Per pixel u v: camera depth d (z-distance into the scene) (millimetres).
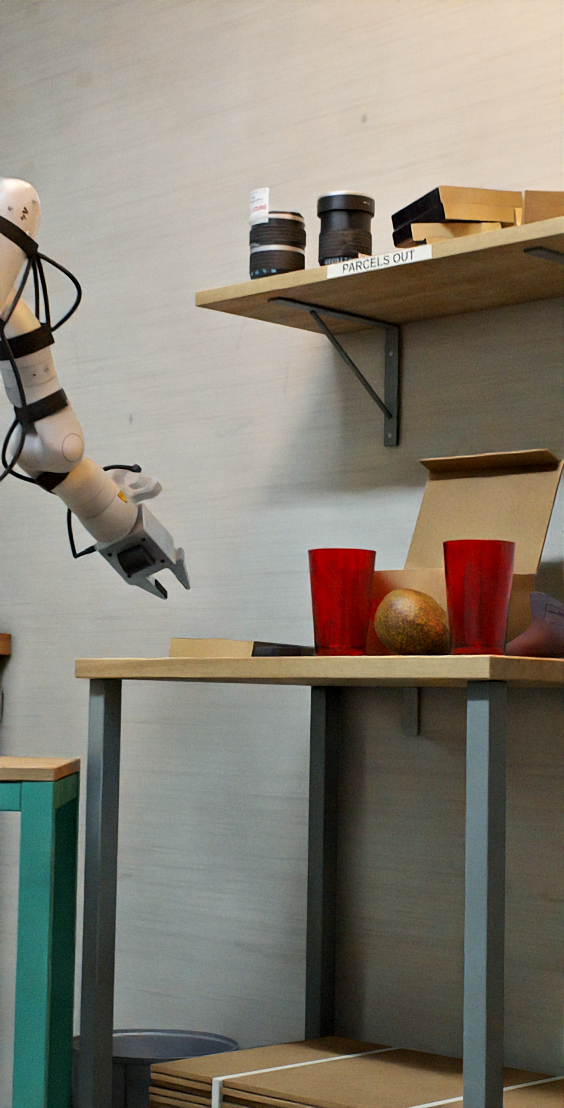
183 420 2984
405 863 2599
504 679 1956
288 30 2880
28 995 2097
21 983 2098
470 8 2628
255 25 2933
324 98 2816
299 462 2798
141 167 3100
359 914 2651
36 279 2565
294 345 2823
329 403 2763
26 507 3250
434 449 2616
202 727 2903
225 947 2833
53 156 3268
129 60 3142
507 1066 2454
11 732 3234
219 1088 2264
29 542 3237
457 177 2623
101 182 3171
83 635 3118
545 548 2471
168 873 2932
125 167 3129
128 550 2667
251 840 2811
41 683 3186
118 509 2616
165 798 2950
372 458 2696
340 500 2734
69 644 3142
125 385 3089
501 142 2572
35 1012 2096
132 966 2975
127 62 3145
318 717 2672
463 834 2532
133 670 2325
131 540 2657
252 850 2808
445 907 2544
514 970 2457
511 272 2346
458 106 2631
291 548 2796
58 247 3240
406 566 2406
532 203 2251
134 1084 2578
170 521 2988
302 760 2750
